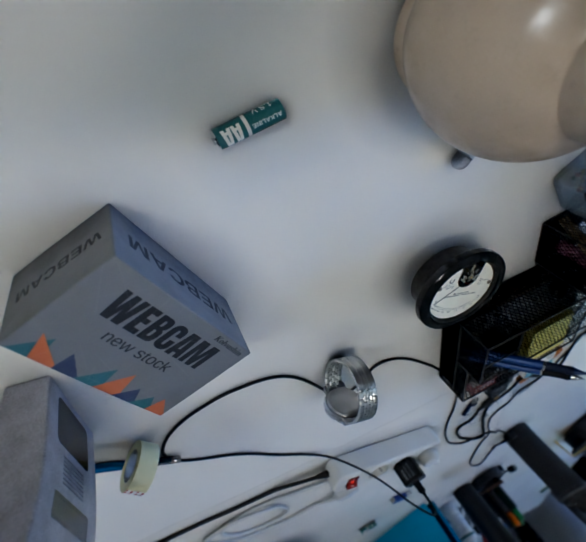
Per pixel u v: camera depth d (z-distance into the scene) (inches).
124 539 21.20
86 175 9.38
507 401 35.39
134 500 19.14
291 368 17.47
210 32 8.56
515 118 7.62
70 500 10.98
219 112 9.72
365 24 9.74
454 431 32.48
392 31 10.11
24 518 9.14
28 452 10.35
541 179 16.31
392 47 10.38
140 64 8.41
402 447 27.04
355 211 13.38
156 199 10.44
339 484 24.97
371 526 39.92
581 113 6.82
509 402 33.59
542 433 50.11
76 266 8.53
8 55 7.56
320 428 21.98
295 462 23.39
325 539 37.81
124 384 10.27
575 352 35.12
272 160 11.05
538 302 20.24
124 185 9.89
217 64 9.03
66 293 8.07
